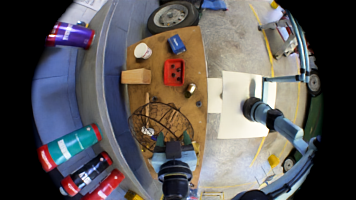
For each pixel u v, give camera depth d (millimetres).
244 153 1264
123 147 534
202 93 454
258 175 1217
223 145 1365
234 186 1517
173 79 477
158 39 442
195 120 499
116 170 195
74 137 87
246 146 1227
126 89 599
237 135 469
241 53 938
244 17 661
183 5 423
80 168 88
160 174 116
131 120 656
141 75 435
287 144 815
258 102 315
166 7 468
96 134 143
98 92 136
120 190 369
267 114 229
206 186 1772
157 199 841
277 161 820
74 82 207
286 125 120
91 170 110
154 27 552
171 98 510
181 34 398
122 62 518
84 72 145
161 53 461
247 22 685
